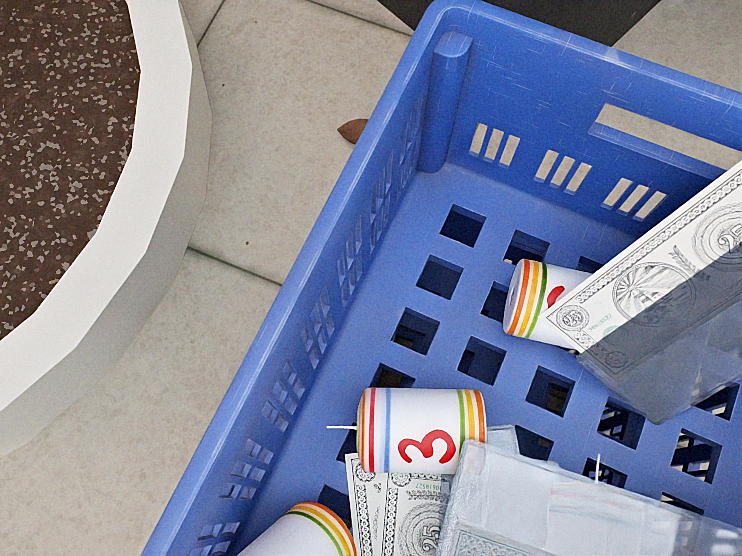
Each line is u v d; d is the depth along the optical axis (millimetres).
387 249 485
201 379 810
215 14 976
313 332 377
